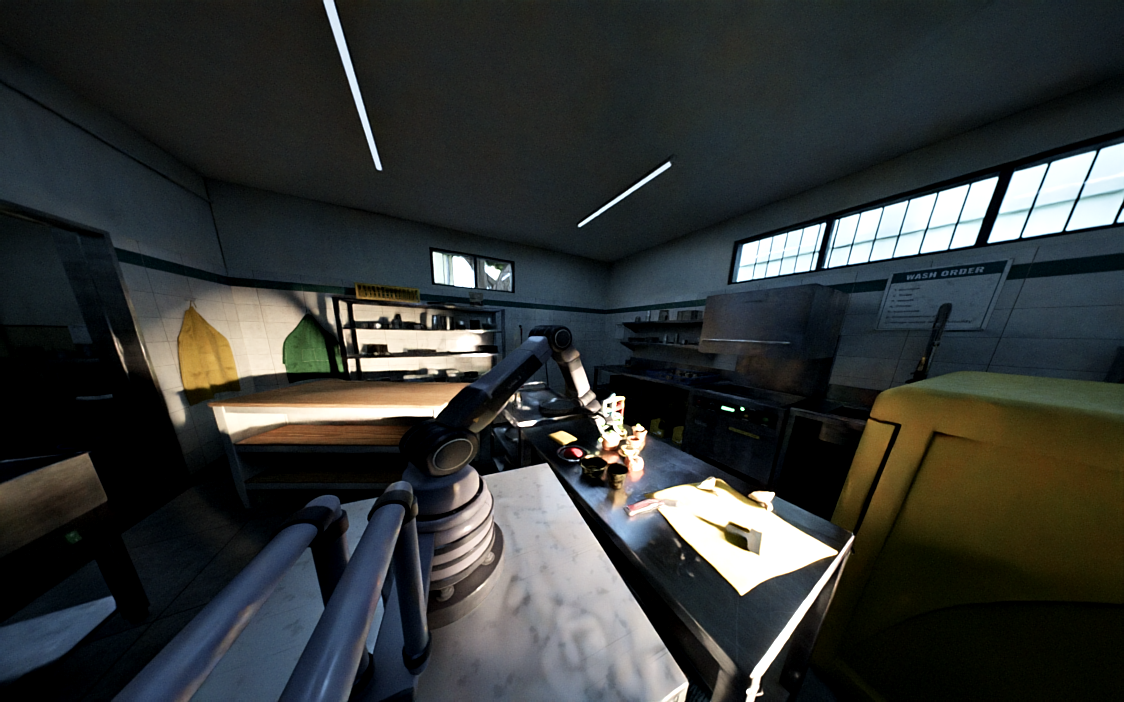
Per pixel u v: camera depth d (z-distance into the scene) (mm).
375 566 113
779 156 1576
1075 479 459
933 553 604
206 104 1305
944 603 594
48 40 1024
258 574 108
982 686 567
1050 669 499
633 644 358
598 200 2150
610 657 343
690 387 2152
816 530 580
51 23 965
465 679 318
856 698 731
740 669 335
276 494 1603
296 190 2111
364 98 1248
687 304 2873
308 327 2397
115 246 1351
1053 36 928
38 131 1110
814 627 612
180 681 74
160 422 1526
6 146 1019
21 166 1054
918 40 951
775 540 547
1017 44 956
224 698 297
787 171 1716
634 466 799
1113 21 881
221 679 312
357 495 1613
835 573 572
